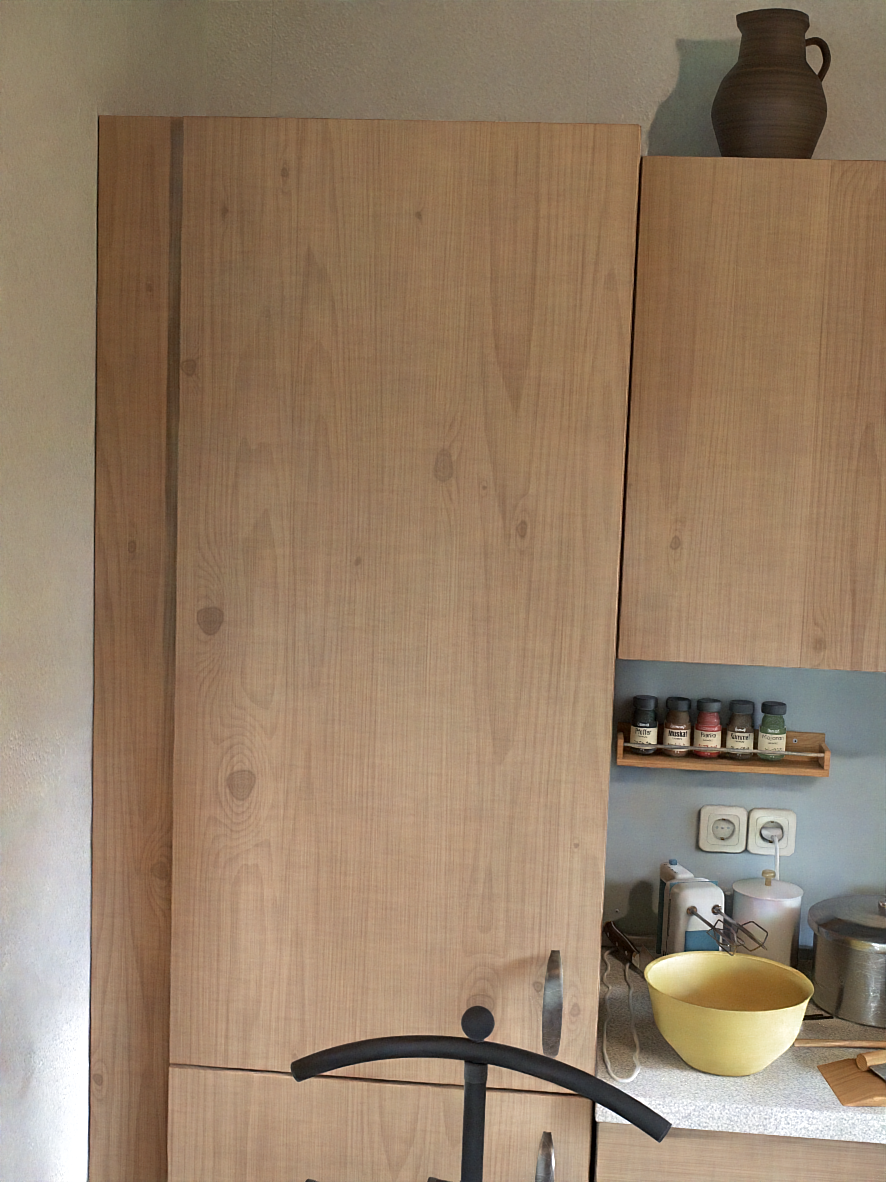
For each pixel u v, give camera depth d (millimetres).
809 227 2240
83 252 2062
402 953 2164
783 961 2537
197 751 2159
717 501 2297
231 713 2148
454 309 2056
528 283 2043
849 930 2412
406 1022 2174
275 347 2084
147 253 2107
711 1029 2154
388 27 2607
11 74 1787
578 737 2105
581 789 2113
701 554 2308
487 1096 2175
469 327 2057
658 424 2292
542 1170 2144
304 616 2122
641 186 2256
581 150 2017
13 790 1899
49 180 1924
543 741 2110
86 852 2193
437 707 2119
